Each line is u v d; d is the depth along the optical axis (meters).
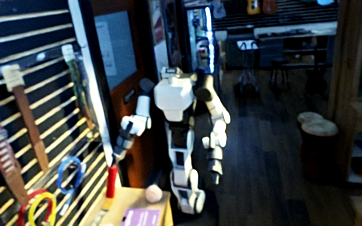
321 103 4.286
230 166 3.040
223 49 6.991
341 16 2.419
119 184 1.949
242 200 2.527
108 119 1.766
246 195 2.582
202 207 2.286
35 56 1.146
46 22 1.221
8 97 1.014
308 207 2.353
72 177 1.386
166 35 3.177
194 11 5.134
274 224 2.229
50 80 1.246
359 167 2.460
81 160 1.467
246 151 3.281
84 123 1.504
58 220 1.273
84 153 1.497
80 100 1.374
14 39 1.046
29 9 1.123
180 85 1.705
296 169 2.850
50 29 1.266
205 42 5.462
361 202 1.330
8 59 1.033
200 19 4.384
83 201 1.476
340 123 2.567
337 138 2.658
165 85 1.742
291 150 3.185
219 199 2.576
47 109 1.218
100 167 1.661
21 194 0.919
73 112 1.429
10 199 1.014
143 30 2.563
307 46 5.993
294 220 2.242
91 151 1.567
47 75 1.222
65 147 1.337
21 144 1.070
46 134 1.212
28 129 1.013
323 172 2.644
